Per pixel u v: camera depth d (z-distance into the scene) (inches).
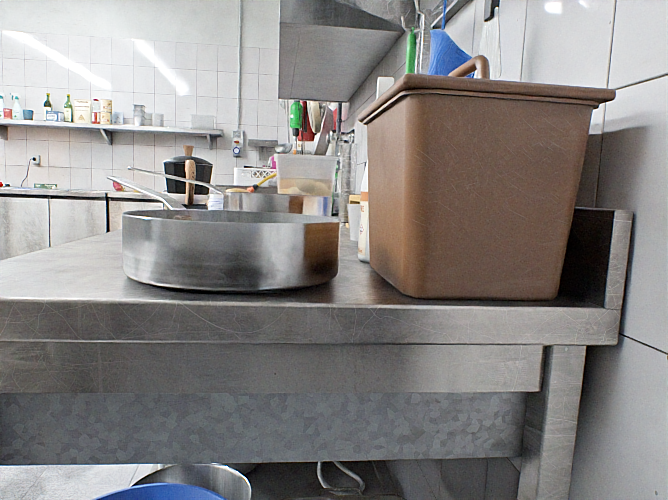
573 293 21.44
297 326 18.07
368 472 52.82
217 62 192.97
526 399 21.96
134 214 22.87
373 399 21.15
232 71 194.02
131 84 190.52
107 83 189.52
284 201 30.22
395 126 20.11
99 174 193.43
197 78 192.91
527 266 19.50
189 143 195.67
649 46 18.66
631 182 19.47
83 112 186.11
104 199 170.00
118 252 28.87
